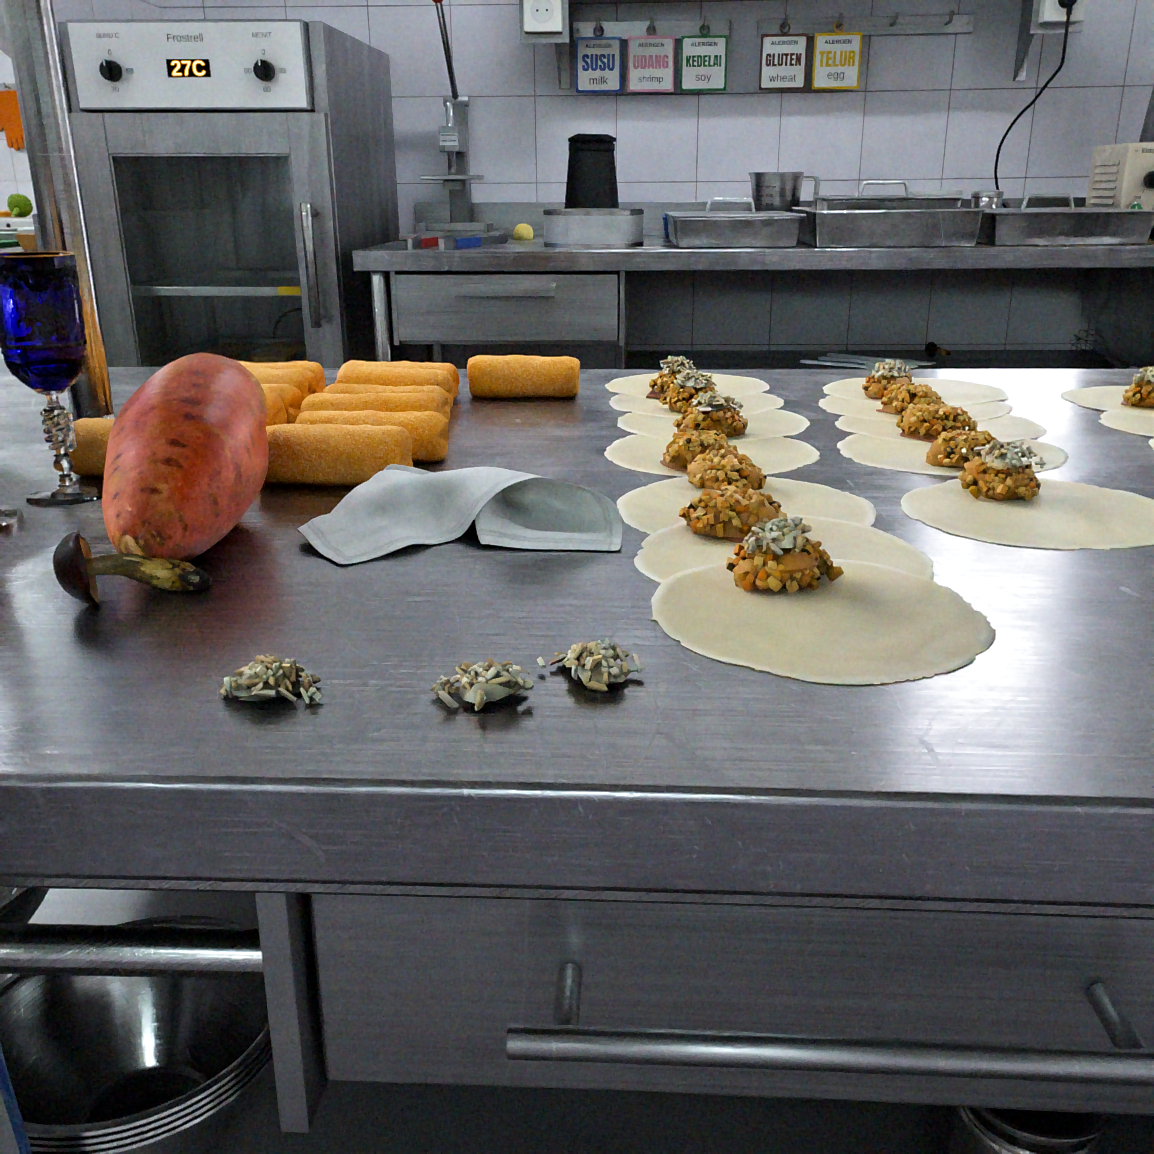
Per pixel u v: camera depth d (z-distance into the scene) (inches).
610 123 110.35
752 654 18.35
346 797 14.60
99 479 29.71
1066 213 86.71
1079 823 14.13
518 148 111.55
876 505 26.89
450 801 14.53
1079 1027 17.22
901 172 110.35
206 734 15.88
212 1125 22.96
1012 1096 17.70
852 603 20.40
